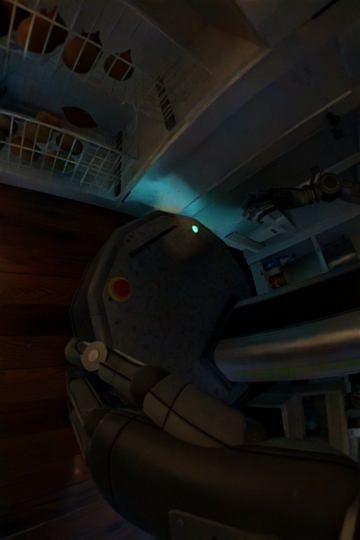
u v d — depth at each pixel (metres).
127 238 0.394
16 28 0.157
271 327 0.359
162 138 0.416
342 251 0.923
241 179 0.554
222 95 0.298
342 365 0.238
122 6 0.267
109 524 0.275
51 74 0.393
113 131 0.667
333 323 0.258
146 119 0.516
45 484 0.253
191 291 0.467
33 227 0.480
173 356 0.364
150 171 0.475
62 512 0.236
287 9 0.140
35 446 0.287
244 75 0.258
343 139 0.405
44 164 0.443
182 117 0.364
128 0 0.255
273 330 0.346
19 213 0.459
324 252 1.024
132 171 0.521
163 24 0.333
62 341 0.441
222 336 0.446
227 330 0.454
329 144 0.428
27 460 0.259
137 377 0.089
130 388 0.087
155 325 0.364
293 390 0.839
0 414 0.271
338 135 0.358
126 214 0.751
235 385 0.423
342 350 0.229
